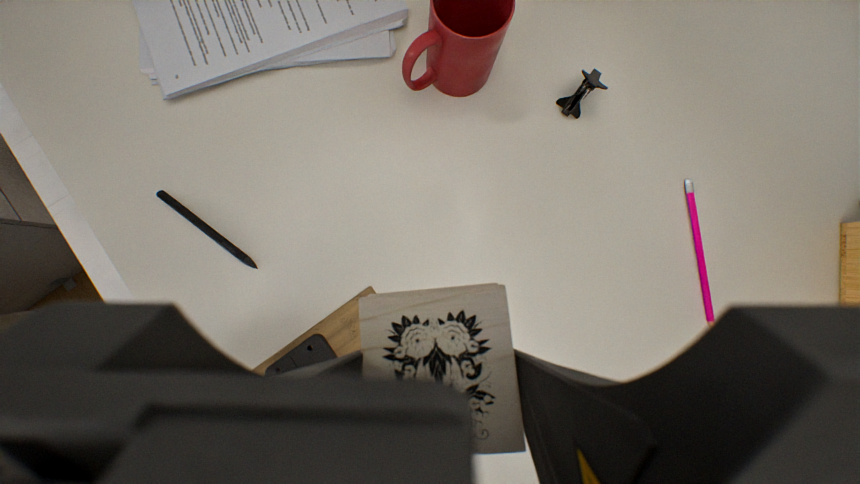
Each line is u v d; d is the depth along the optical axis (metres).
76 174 0.346
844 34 0.396
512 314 0.346
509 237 0.355
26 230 0.914
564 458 0.082
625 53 0.383
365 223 0.351
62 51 0.360
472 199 0.358
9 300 1.099
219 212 0.347
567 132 0.370
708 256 0.361
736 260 0.361
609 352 0.346
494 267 0.351
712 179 0.370
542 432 0.098
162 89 0.345
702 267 0.353
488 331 0.123
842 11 0.400
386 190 0.356
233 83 0.363
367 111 0.365
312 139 0.359
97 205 0.343
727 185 0.370
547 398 0.093
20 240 0.928
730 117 0.379
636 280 0.355
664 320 0.351
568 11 0.386
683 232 0.363
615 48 0.383
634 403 0.055
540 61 0.378
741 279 0.359
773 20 0.395
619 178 0.367
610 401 0.062
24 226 0.899
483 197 0.359
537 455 0.103
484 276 0.350
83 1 0.367
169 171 0.350
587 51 0.382
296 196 0.352
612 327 0.349
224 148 0.355
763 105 0.382
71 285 1.207
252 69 0.350
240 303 0.338
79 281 1.212
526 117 0.370
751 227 0.366
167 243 0.342
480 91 0.372
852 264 0.353
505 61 0.377
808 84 0.387
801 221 0.369
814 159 0.377
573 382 0.078
